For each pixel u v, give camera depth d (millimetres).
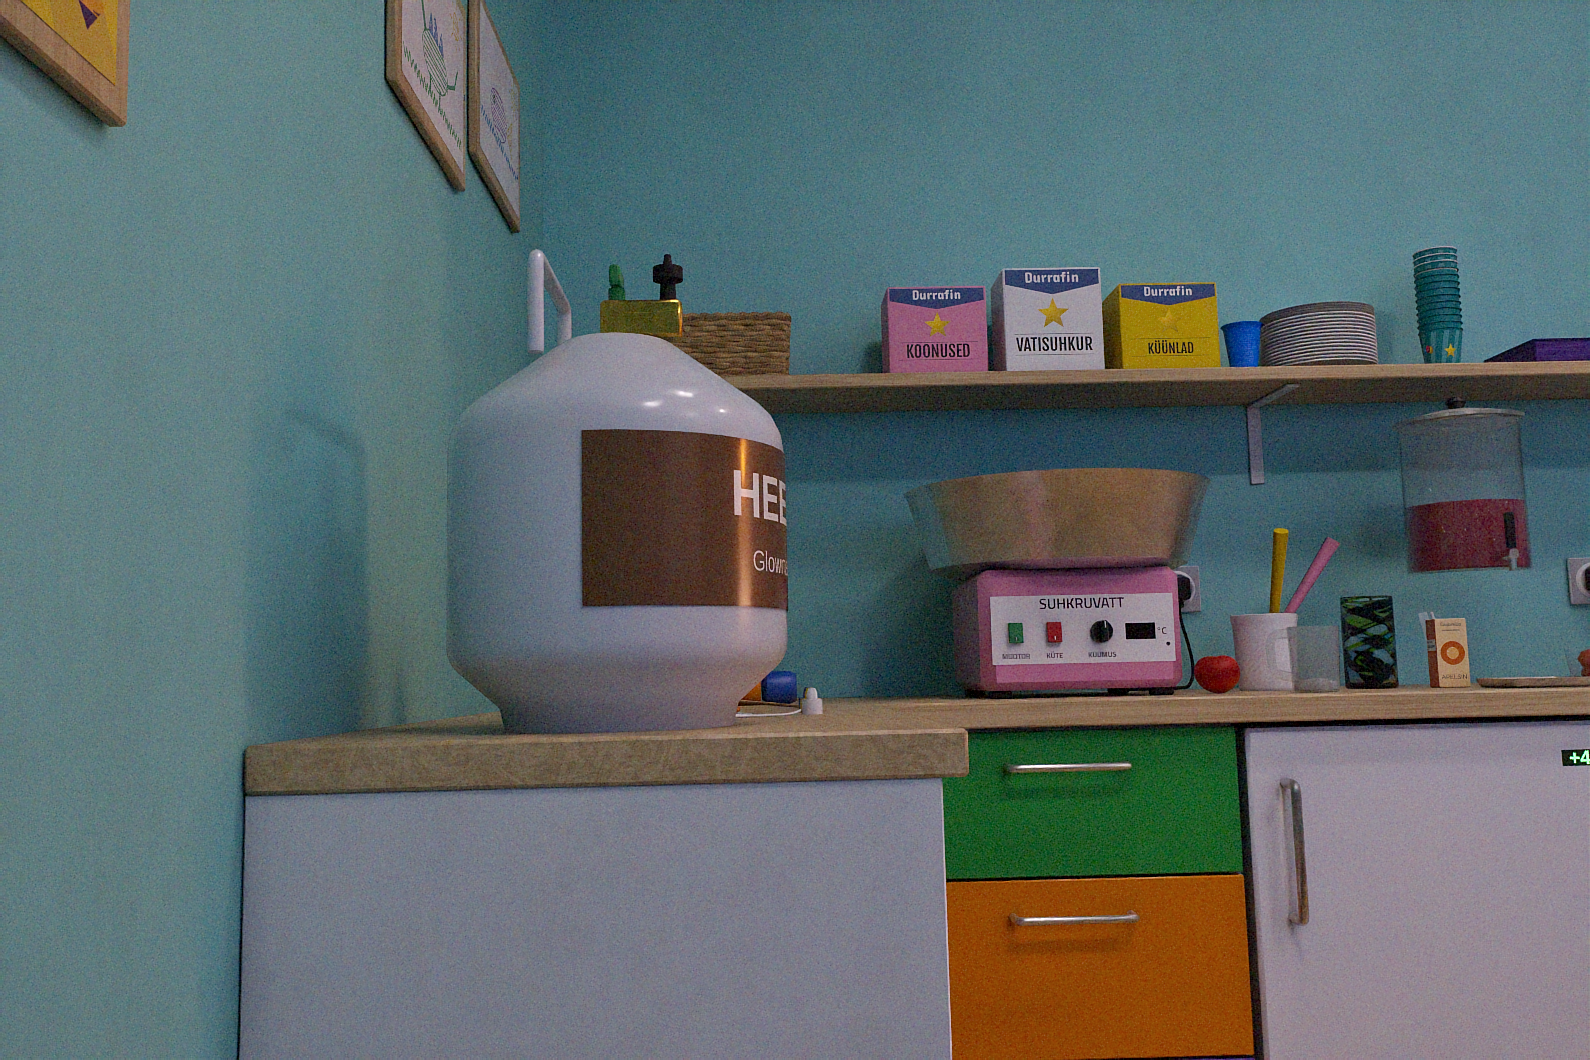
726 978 988
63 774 742
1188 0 2559
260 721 1034
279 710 1075
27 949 703
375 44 1392
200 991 916
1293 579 2443
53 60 721
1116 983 1811
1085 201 2511
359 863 991
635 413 1073
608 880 994
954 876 1821
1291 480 2463
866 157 2510
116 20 792
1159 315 2310
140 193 850
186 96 922
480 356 1891
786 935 993
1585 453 2482
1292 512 2457
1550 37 2569
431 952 985
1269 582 2441
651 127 2506
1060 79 2536
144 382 849
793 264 2484
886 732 1008
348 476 1268
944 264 2491
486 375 1931
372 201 1368
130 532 826
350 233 1291
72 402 760
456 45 1712
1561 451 2482
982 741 1841
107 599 796
